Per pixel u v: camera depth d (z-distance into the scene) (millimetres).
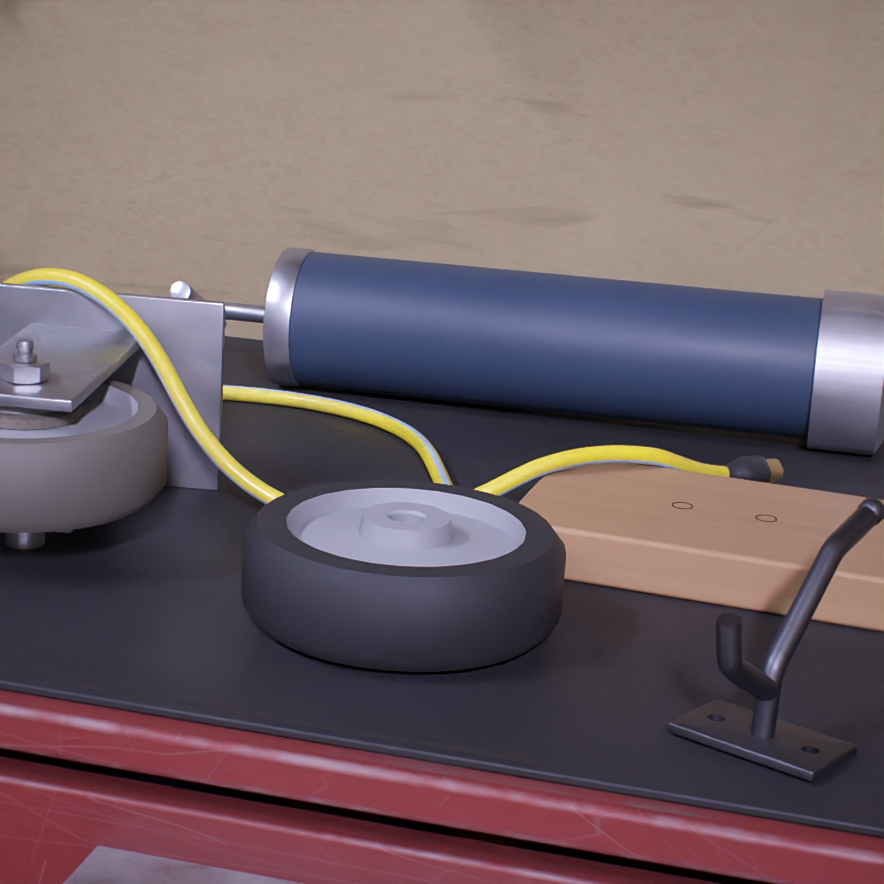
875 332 824
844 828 521
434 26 959
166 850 563
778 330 834
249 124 995
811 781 540
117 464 645
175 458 752
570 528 679
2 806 572
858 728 579
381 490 662
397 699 578
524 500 705
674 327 841
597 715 576
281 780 547
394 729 558
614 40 939
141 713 565
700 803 529
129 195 1021
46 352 704
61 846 571
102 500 644
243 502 743
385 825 556
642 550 671
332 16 970
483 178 972
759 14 920
